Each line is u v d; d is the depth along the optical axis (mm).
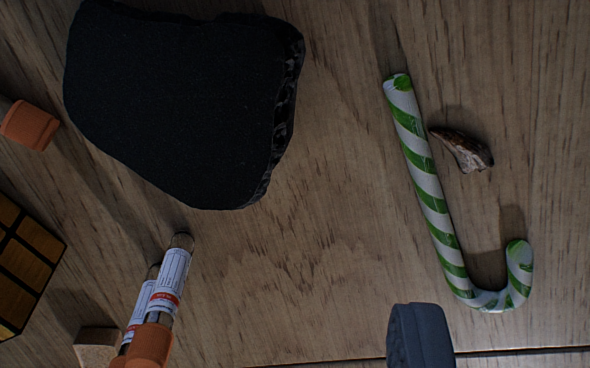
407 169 272
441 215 274
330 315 340
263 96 210
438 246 287
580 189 272
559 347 346
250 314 345
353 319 341
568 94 243
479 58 236
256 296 335
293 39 204
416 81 244
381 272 315
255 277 325
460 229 293
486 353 353
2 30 243
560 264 302
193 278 329
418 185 265
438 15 226
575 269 304
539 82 241
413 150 252
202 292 336
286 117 222
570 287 312
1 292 273
